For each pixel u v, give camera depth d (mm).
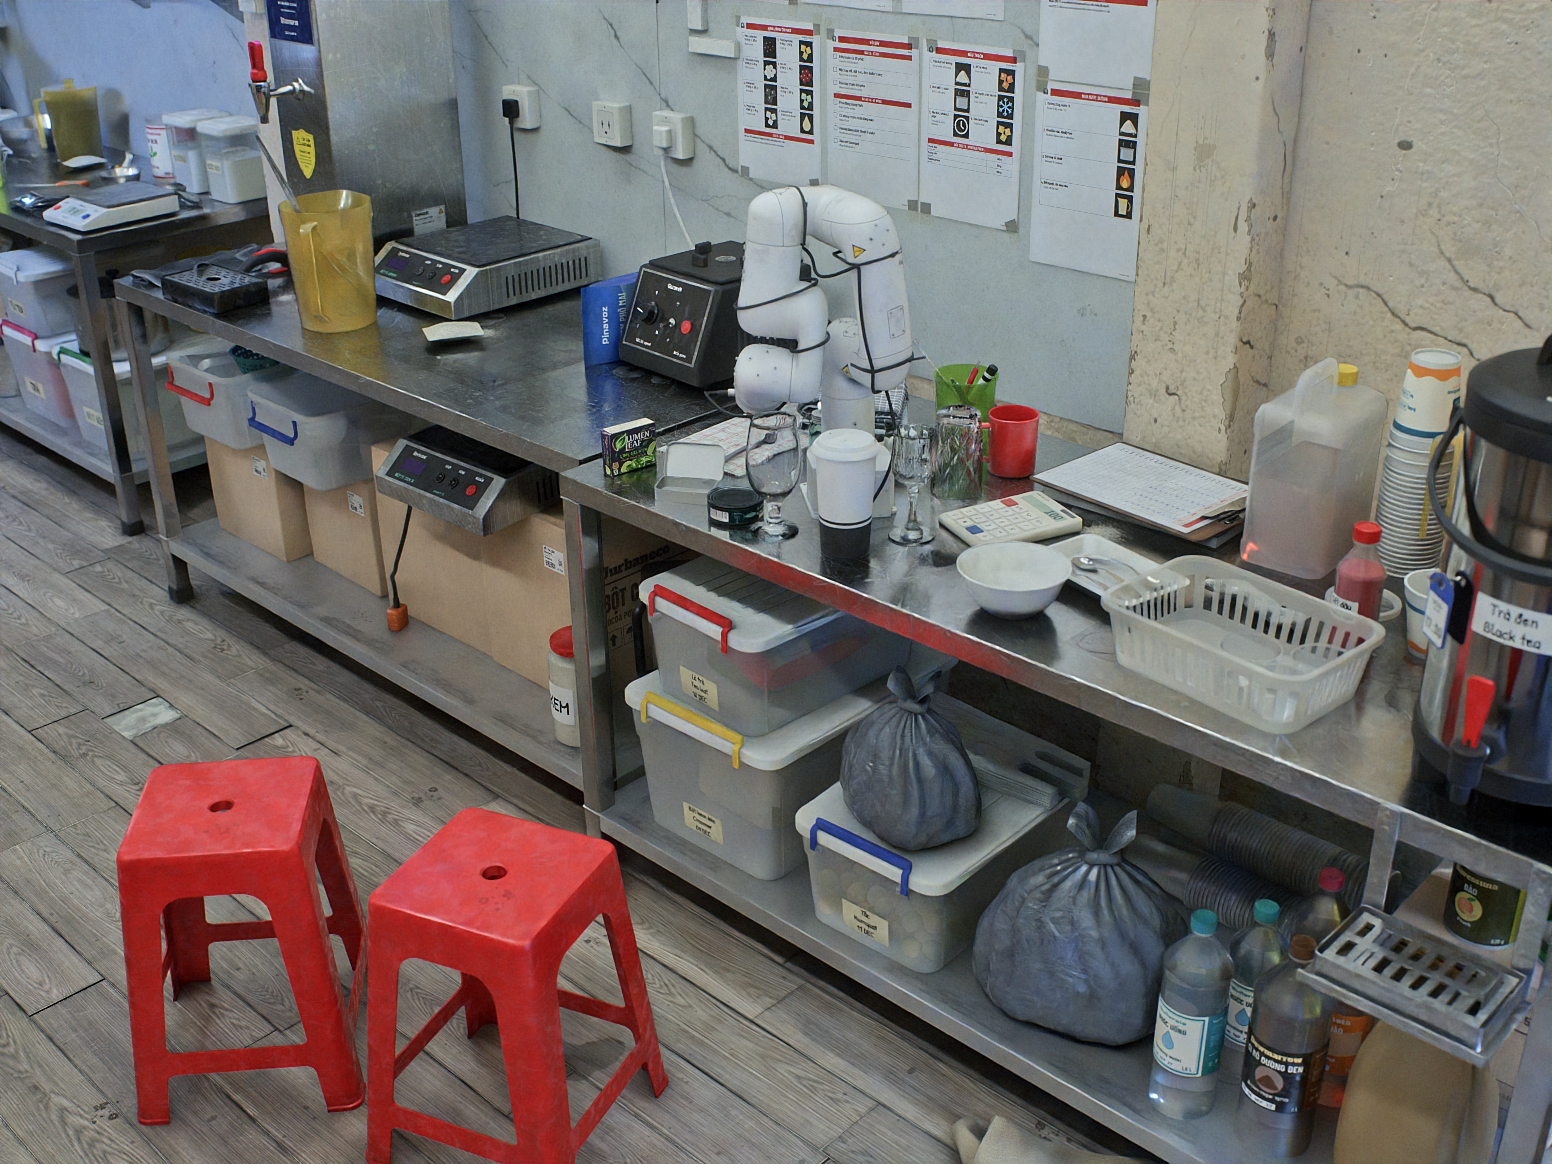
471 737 3496
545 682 3321
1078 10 2655
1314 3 2390
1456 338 2404
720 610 2645
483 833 2394
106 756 3439
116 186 4347
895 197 3041
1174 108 2467
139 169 4585
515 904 2244
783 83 3141
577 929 2278
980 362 2792
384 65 3500
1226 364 2546
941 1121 2491
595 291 3106
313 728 3534
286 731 3524
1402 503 2270
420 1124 2350
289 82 3499
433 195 3686
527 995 2190
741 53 3190
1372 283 2467
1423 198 2372
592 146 3577
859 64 3000
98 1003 2743
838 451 2306
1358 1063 2068
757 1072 2590
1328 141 2443
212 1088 2563
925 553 2396
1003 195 2873
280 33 3458
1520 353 1700
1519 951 1750
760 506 2495
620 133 3453
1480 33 2242
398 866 3087
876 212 2265
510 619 3334
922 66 2904
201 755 3440
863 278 2287
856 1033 2668
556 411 2937
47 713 3598
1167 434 2661
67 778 3364
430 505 3177
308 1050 2477
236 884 2370
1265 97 2370
